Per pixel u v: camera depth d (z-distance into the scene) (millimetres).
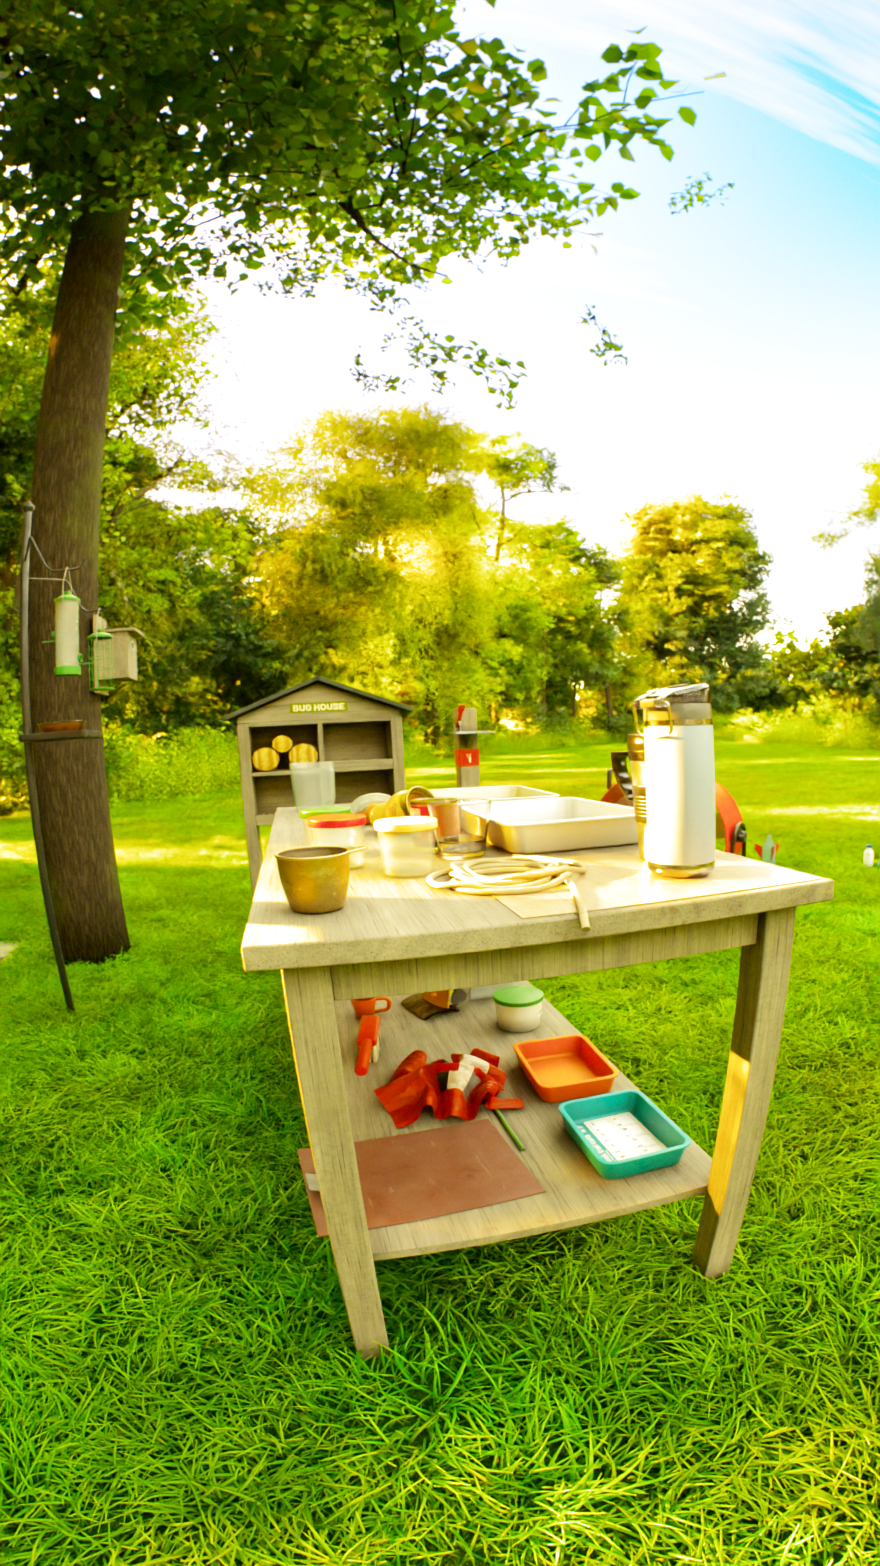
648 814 766
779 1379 545
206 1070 1579
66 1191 1016
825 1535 329
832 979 1908
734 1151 743
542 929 616
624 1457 478
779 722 33447
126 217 2199
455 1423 550
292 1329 728
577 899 655
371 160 2215
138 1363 628
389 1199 824
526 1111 1065
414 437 23164
